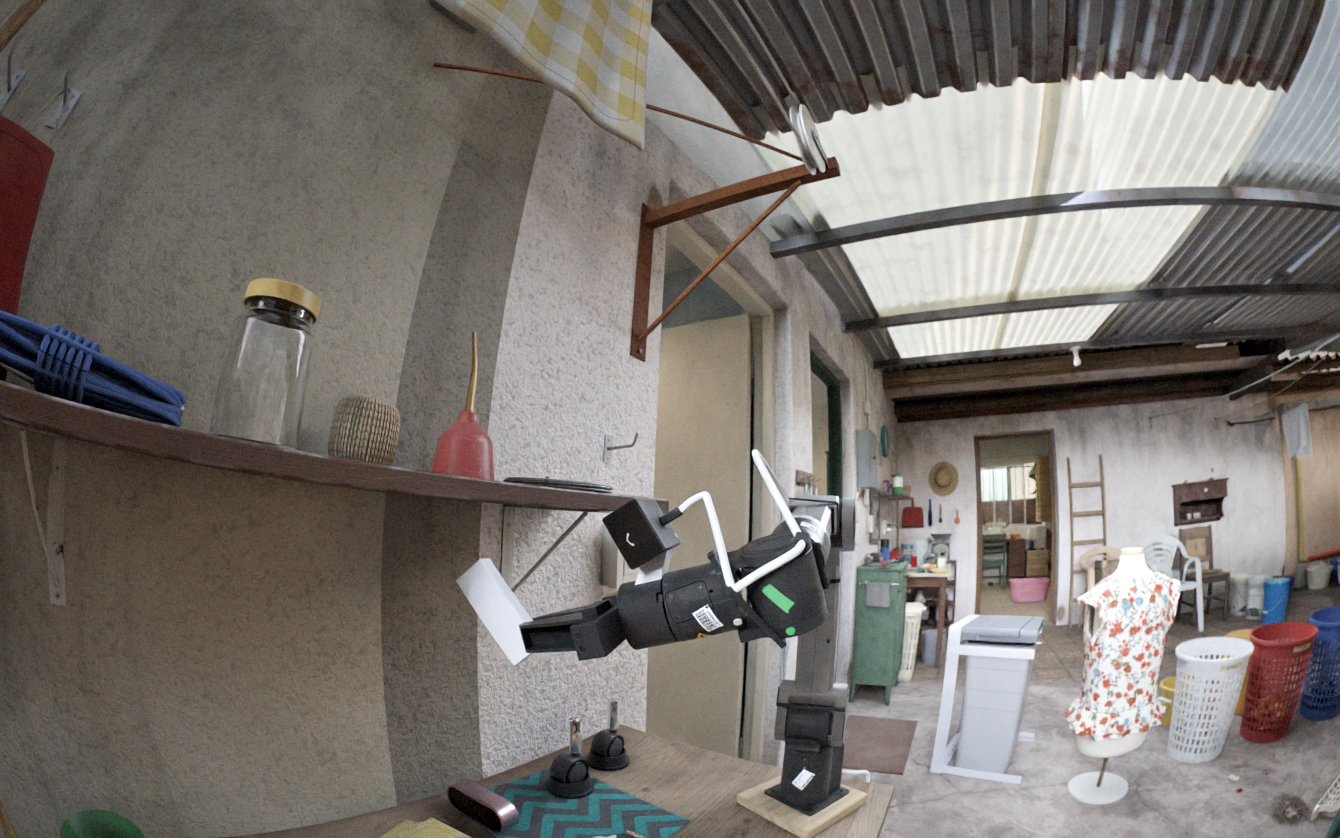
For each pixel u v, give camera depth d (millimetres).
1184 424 3212
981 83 867
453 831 386
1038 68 739
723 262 1563
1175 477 3203
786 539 355
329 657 416
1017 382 3710
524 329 732
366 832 352
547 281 780
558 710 708
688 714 1707
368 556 484
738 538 1763
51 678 114
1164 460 3306
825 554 395
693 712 1699
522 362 725
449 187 607
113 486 233
